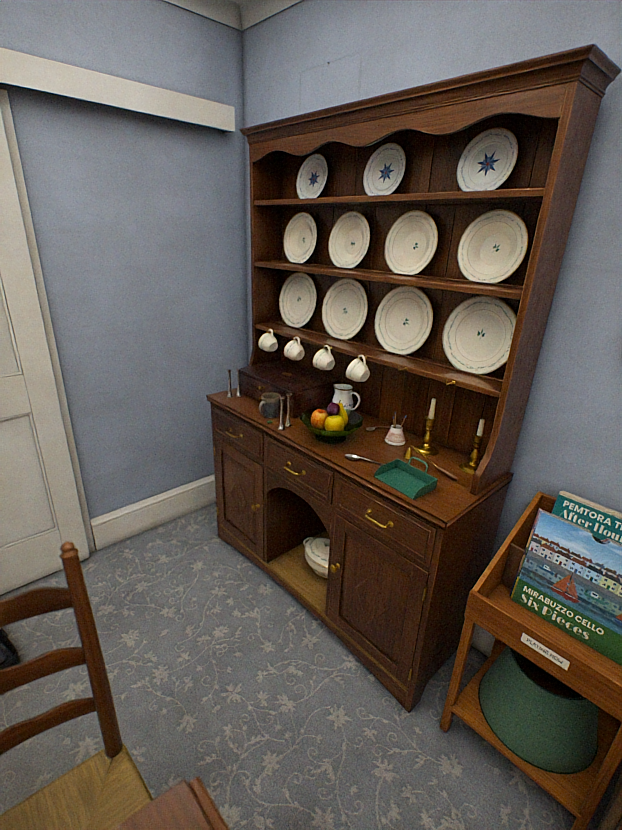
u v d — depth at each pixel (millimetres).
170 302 2212
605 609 1196
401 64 1518
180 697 1619
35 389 1859
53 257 1811
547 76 1041
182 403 2439
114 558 2285
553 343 1369
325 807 1323
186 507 2655
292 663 1763
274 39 1911
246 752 1456
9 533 1978
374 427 1830
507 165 1285
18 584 2064
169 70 1889
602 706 1080
